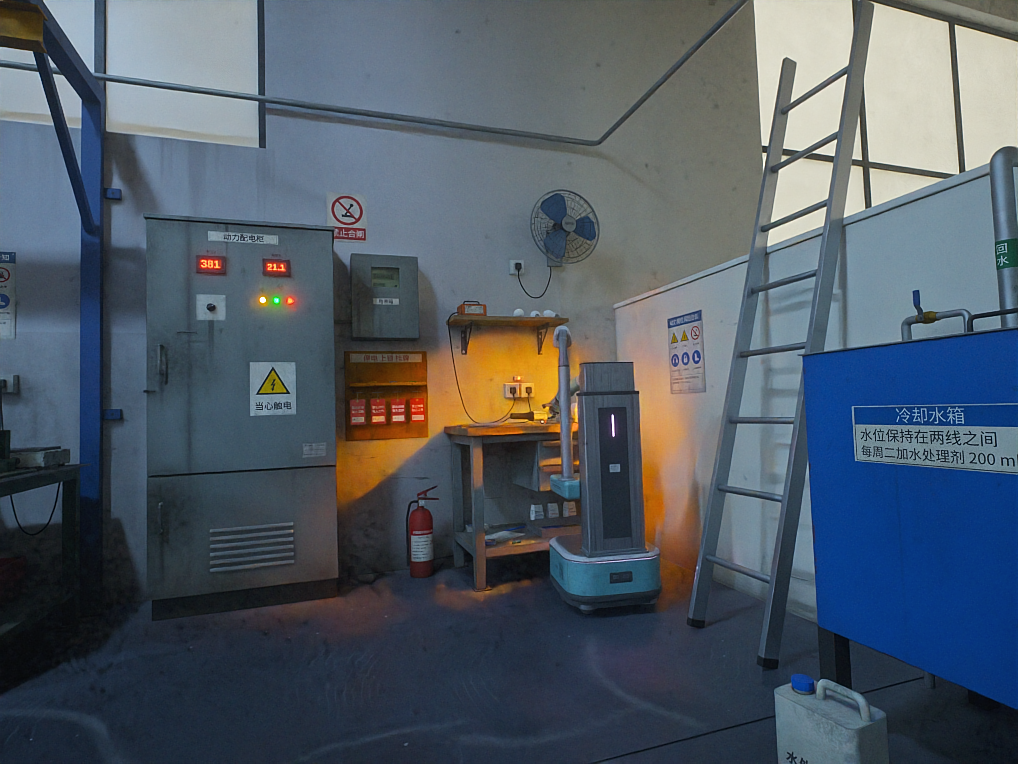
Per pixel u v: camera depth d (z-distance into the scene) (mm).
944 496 1156
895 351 1250
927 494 1188
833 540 1409
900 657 1249
